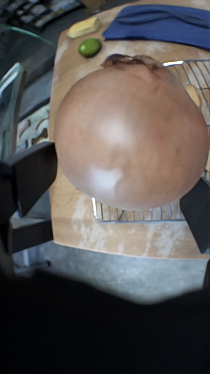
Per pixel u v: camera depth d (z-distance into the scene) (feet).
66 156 0.167
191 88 0.492
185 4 0.371
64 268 5.223
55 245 5.360
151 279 3.639
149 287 3.664
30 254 6.330
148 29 0.585
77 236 1.005
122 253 0.848
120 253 0.855
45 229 1.148
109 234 0.885
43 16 4.871
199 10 0.312
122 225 0.842
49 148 0.207
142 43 0.683
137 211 0.797
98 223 0.919
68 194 1.025
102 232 0.908
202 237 0.173
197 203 0.205
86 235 0.968
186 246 0.671
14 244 0.883
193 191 0.224
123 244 0.843
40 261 5.964
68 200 1.027
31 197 0.184
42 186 0.214
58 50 1.085
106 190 0.166
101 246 0.916
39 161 0.185
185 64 0.581
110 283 4.278
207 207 0.177
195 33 0.444
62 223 1.068
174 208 0.701
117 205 0.192
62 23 5.207
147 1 0.538
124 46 0.751
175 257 0.698
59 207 1.074
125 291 4.032
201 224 0.183
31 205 0.188
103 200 0.191
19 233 0.931
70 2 3.453
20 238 0.933
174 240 0.702
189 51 0.544
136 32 0.622
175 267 3.324
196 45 0.490
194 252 0.648
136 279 3.856
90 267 4.616
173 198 0.175
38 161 0.182
